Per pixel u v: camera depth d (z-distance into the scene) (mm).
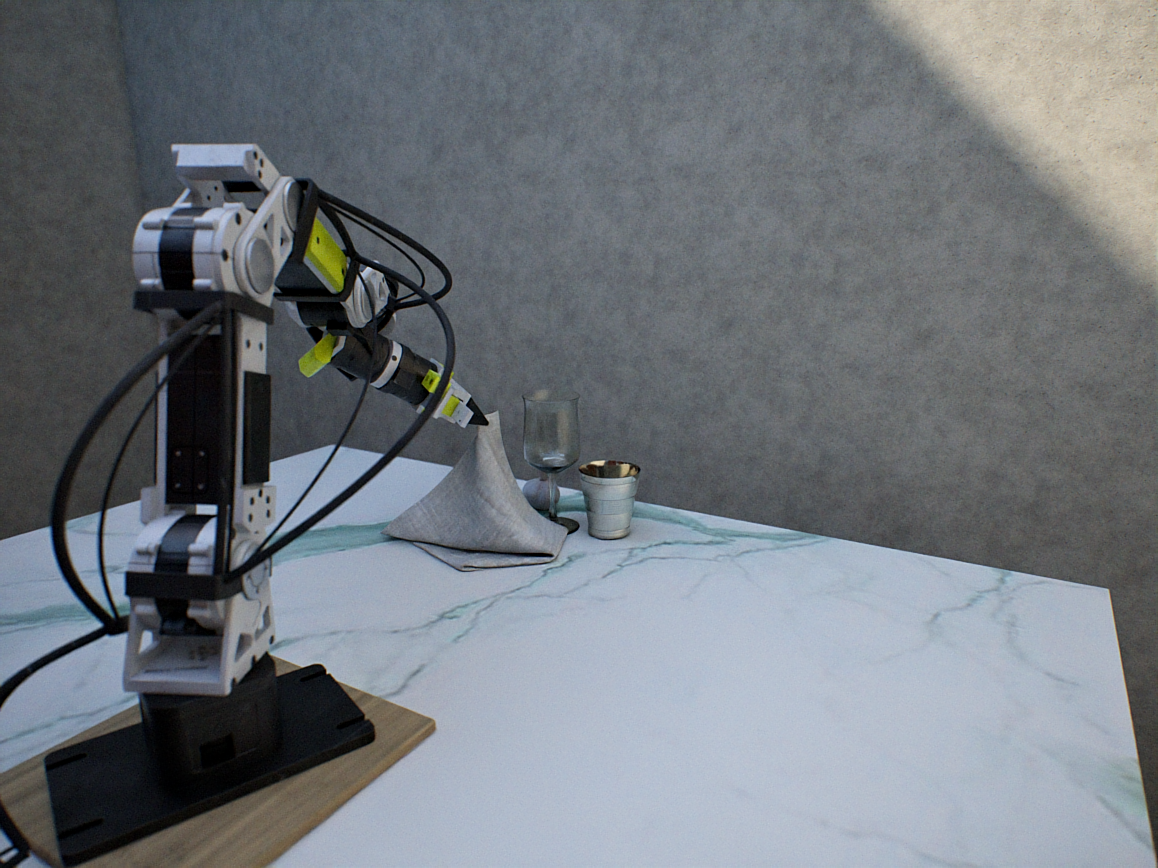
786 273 1194
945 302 1089
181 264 535
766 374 1243
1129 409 1004
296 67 1628
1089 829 535
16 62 1727
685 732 639
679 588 902
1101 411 1020
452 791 571
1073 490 1056
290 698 650
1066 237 1000
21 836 485
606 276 1355
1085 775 588
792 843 522
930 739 631
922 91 1049
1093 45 946
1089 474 1042
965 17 1007
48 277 1835
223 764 559
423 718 640
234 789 545
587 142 1320
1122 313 987
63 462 1914
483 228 1468
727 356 1271
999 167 1022
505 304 1478
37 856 507
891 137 1080
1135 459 1012
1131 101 938
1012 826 537
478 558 958
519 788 574
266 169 599
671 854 513
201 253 533
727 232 1228
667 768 596
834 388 1193
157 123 1903
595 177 1326
